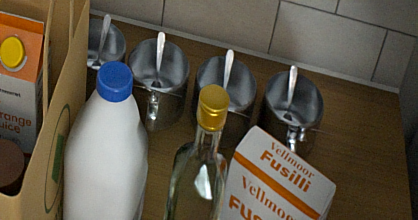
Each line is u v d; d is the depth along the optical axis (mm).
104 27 1055
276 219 713
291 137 940
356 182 953
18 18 783
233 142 981
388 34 1040
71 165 729
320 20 1065
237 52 1135
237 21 1113
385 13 1022
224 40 1140
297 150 954
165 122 996
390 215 912
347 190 943
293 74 999
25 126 826
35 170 654
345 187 946
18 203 603
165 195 927
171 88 964
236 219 761
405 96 1102
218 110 624
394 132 1025
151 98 895
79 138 725
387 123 1038
